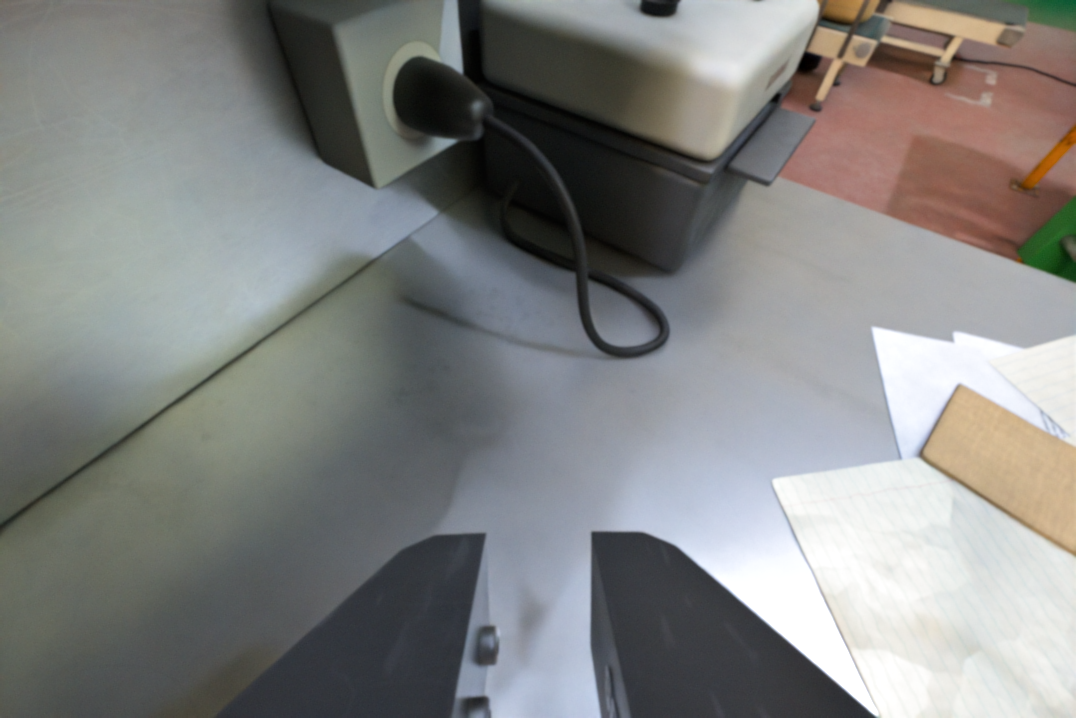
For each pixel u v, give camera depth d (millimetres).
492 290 361
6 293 202
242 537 246
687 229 338
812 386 320
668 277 378
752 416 303
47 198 198
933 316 364
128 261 234
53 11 175
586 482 272
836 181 2038
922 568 249
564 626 228
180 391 290
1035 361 339
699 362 328
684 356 330
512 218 415
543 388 309
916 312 366
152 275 246
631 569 80
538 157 247
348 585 234
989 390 322
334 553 243
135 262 237
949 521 265
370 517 255
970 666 224
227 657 215
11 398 221
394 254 380
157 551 240
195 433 280
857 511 267
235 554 241
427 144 296
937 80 2648
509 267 377
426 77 246
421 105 250
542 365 320
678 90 280
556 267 379
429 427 289
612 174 343
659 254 365
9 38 170
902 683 218
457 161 399
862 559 252
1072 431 304
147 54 203
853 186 2021
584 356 327
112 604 225
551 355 326
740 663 61
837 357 336
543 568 243
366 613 71
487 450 281
